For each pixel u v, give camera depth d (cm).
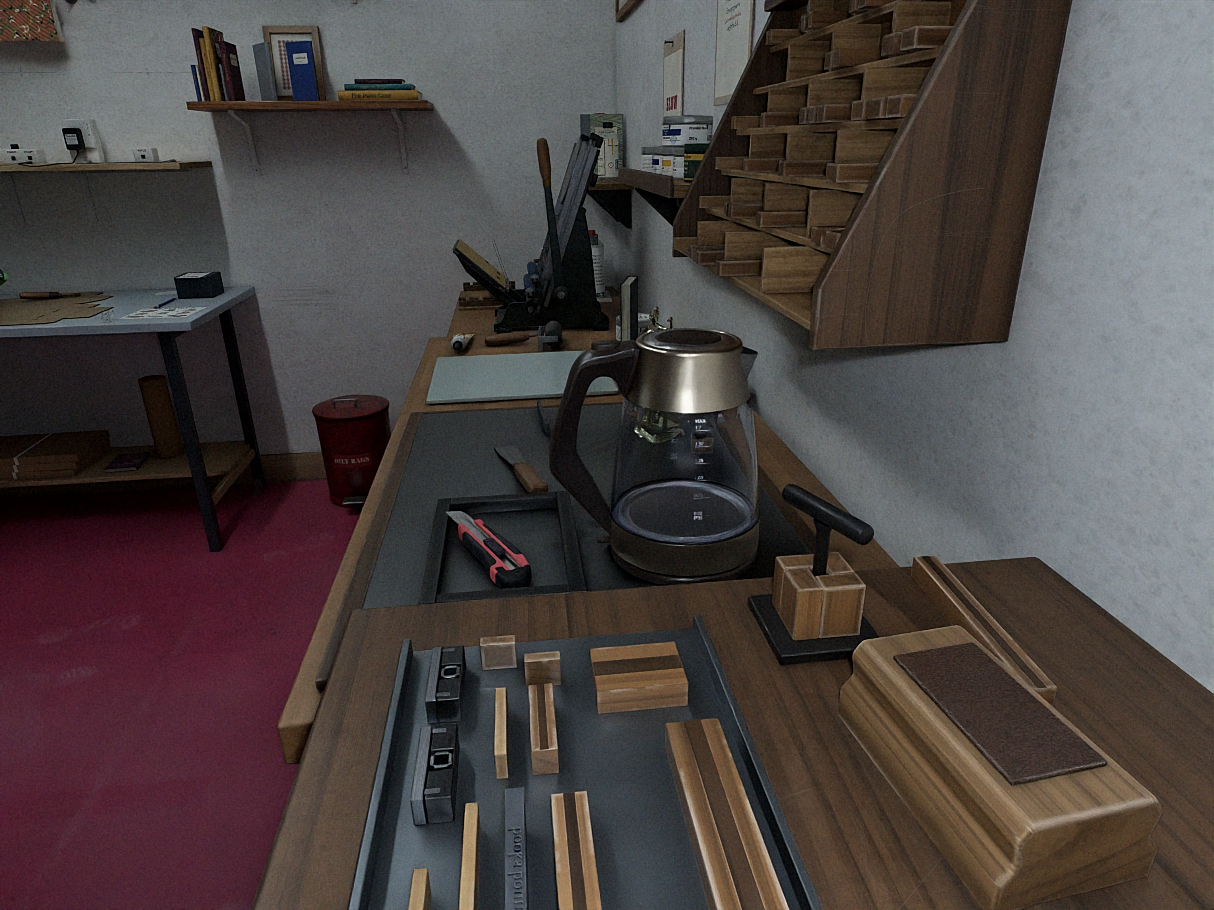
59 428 302.5
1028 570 57.9
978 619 49.2
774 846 35.2
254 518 289.1
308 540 272.4
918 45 62.9
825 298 61.9
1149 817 32.0
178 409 245.4
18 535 278.4
